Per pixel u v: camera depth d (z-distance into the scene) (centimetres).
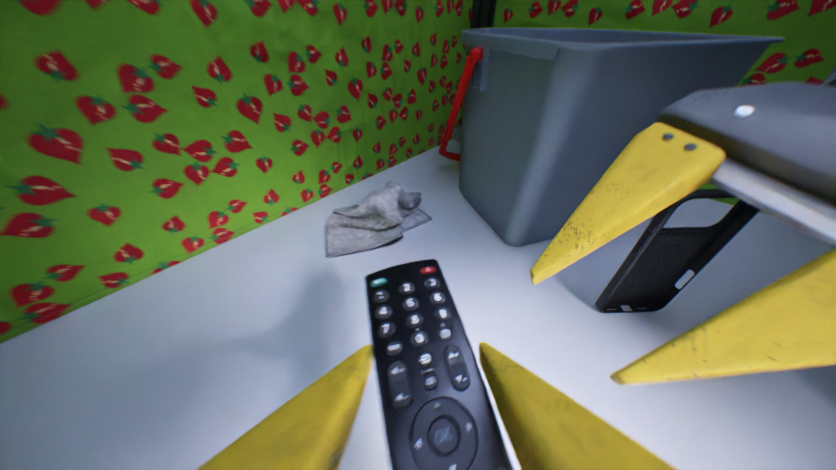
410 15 50.6
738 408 25.1
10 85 23.7
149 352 28.7
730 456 22.4
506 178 37.9
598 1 51.0
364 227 43.5
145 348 29.1
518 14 60.0
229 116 36.2
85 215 30.1
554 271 14.8
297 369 27.4
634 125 31.6
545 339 30.2
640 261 28.5
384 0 45.6
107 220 31.6
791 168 11.8
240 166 39.7
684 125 14.6
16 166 25.6
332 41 42.0
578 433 8.4
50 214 28.3
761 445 23.0
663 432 23.6
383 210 41.3
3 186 25.5
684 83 29.7
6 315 29.0
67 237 29.8
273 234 44.1
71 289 31.8
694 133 14.4
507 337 30.3
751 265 39.5
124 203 32.1
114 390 25.9
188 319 31.8
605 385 26.5
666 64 27.1
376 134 56.4
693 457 22.3
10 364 27.7
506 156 36.7
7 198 25.9
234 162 38.9
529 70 29.2
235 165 39.1
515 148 34.5
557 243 14.4
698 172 13.3
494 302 34.0
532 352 29.0
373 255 40.5
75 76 25.9
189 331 30.6
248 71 35.7
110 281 34.1
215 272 37.6
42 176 26.9
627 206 13.7
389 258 40.0
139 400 25.2
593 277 37.4
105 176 30.0
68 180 28.2
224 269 38.0
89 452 22.3
